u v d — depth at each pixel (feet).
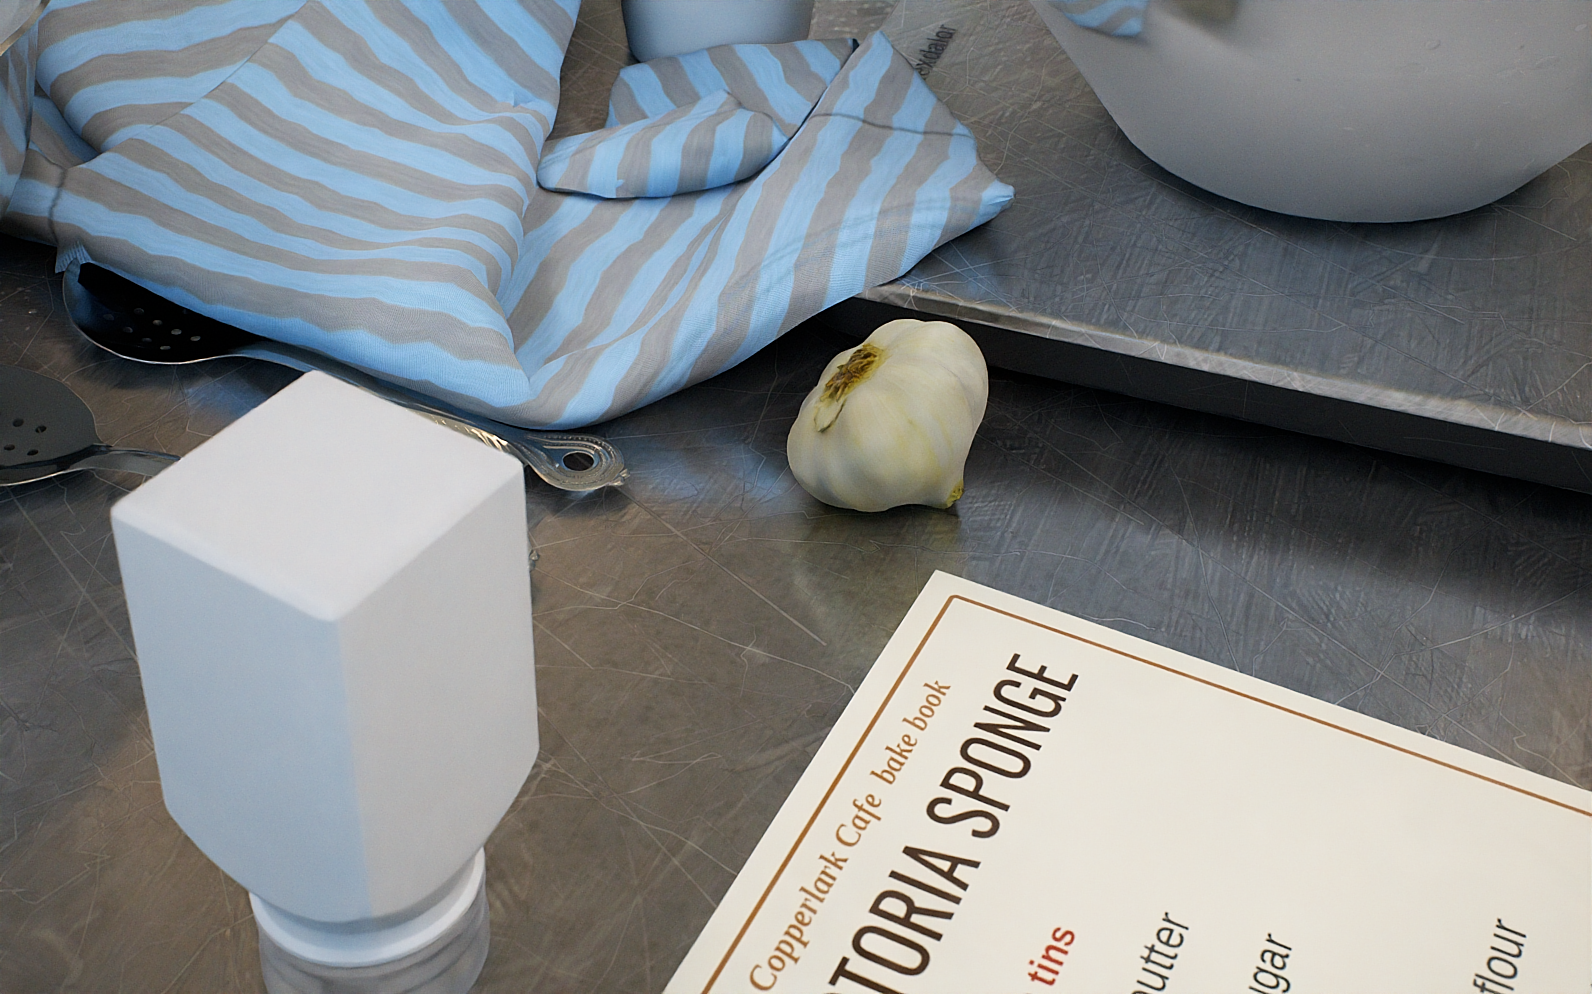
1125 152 1.812
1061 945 1.223
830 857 1.271
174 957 1.205
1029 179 1.770
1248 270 1.661
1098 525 1.549
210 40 1.882
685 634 1.437
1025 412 1.663
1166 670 1.417
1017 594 1.483
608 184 1.871
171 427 1.610
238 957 1.206
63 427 1.589
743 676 1.405
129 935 1.217
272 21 1.897
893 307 1.686
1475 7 1.432
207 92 1.861
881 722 1.367
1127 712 1.382
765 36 2.078
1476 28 1.445
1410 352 1.572
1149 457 1.619
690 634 1.437
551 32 1.926
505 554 1.056
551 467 1.559
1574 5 1.437
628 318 1.705
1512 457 1.575
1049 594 1.484
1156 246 1.687
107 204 1.720
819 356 1.718
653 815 1.301
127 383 1.654
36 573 1.469
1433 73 1.475
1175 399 1.643
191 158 1.783
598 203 1.877
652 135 1.887
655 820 1.297
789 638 1.437
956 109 1.868
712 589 1.476
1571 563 1.531
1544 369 1.558
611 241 1.811
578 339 1.697
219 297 1.649
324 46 1.894
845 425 1.467
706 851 1.278
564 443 1.584
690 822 1.297
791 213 1.664
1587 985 1.217
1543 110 1.522
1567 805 1.330
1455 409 1.525
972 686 1.397
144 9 1.872
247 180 1.779
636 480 1.575
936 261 1.659
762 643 1.432
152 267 1.673
